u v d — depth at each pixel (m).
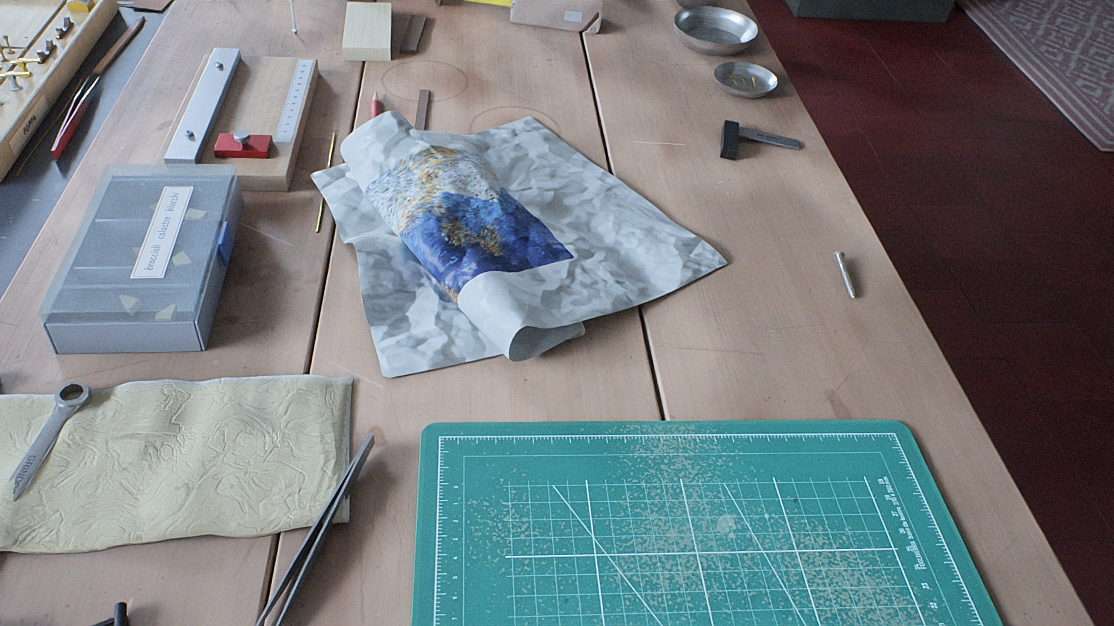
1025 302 1.797
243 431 0.438
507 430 0.456
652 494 0.432
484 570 0.395
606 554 0.406
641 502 0.429
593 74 0.757
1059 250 1.940
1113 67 2.651
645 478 0.439
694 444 0.458
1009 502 0.448
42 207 0.599
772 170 0.664
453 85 0.725
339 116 0.676
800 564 0.409
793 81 2.444
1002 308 1.777
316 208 0.588
